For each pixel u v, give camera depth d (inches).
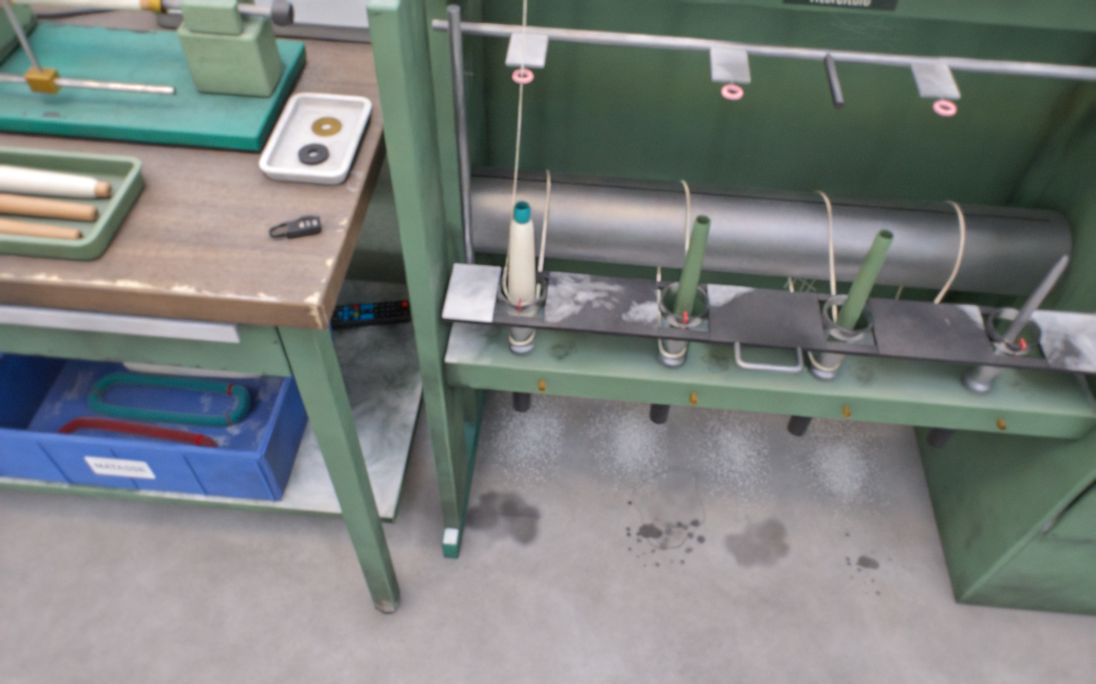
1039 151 54.70
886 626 59.78
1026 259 50.17
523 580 61.01
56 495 64.01
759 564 62.51
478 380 47.75
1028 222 50.54
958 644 59.13
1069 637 59.75
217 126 36.90
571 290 44.39
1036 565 55.44
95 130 36.99
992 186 57.51
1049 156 53.46
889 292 66.14
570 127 56.47
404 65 31.60
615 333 42.70
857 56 35.72
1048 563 55.10
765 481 67.17
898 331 43.35
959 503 61.65
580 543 63.08
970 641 59.30
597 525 64.10
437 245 41.93
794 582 61.69
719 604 60.38
